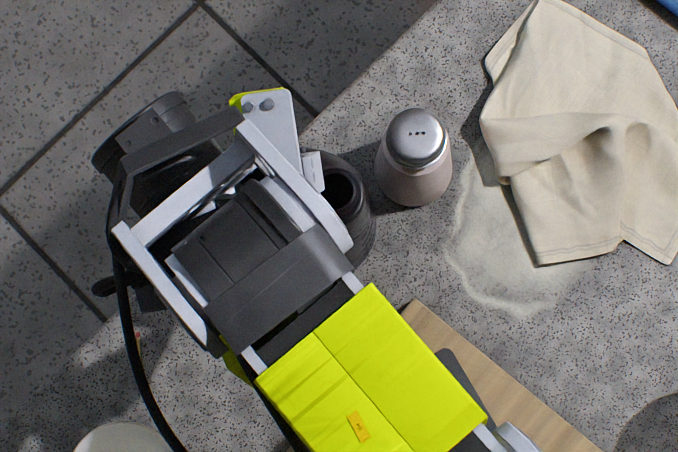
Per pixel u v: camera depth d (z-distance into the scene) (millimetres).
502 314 995
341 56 1926
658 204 1004
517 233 1004
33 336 1866
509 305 995
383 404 579
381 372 582
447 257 1003
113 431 943
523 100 1004
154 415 674
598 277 998
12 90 1929
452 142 1018
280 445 982
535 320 993
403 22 1933
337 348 586
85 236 1889
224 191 689
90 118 1919
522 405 969
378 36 1930
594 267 999
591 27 1027
